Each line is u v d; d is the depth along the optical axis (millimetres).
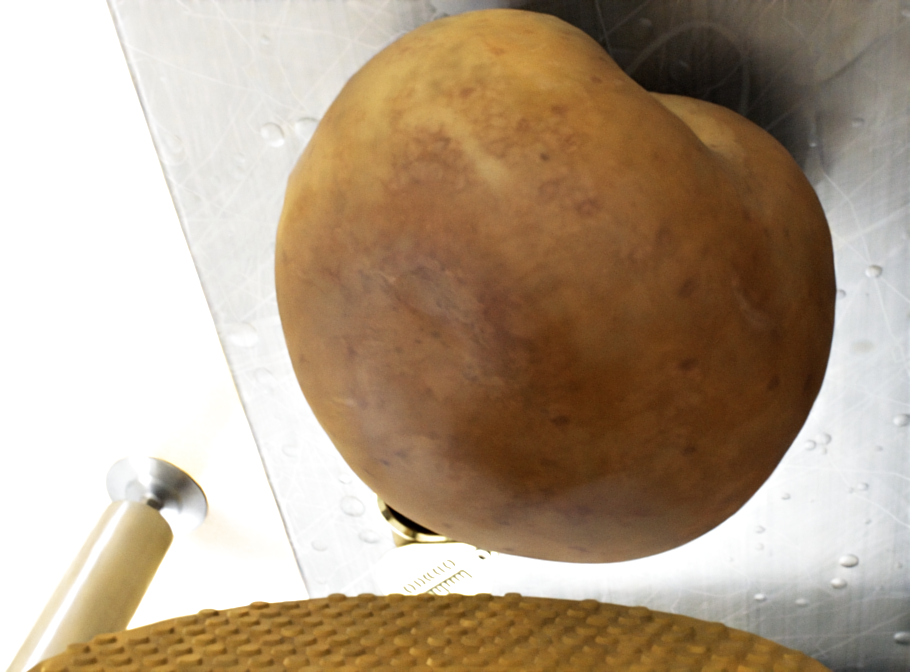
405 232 149
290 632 143
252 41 207
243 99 214
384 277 154
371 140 154
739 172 161
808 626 269
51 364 1532
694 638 141
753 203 157
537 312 143
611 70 156
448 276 148
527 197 142
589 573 272
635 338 145
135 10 207
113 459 1621
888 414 229
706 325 147
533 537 171
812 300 163
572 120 145
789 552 256
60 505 1705
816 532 251
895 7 181
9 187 1369
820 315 165
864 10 183
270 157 220
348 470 267
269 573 1704
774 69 191
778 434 163
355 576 289
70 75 1260
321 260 160
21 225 1400
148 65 213
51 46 1243
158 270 1401
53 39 1237
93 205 1361
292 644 139
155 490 1618
